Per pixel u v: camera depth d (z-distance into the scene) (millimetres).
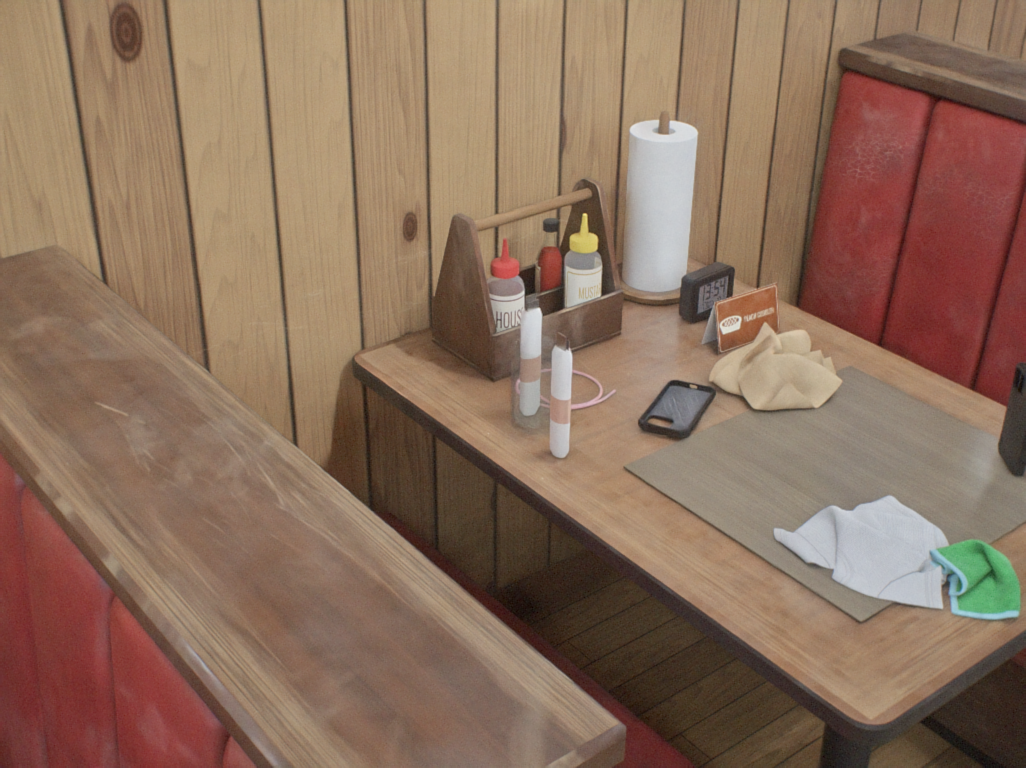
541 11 2195
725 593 1687
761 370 2064
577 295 2225
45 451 1370
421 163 2168
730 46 2506
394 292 2242
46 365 1527
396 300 2251
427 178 2188
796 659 1581
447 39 2102
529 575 2765
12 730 1653
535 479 1907
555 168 2355
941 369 2664
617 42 2326
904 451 1971
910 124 2594
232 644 1116
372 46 2022
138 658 1198
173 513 1278
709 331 2253
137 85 1816
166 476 1333
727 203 2683
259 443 1387
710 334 2261
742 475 1913
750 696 2602
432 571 1204
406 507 2465
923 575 1703
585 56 2294
